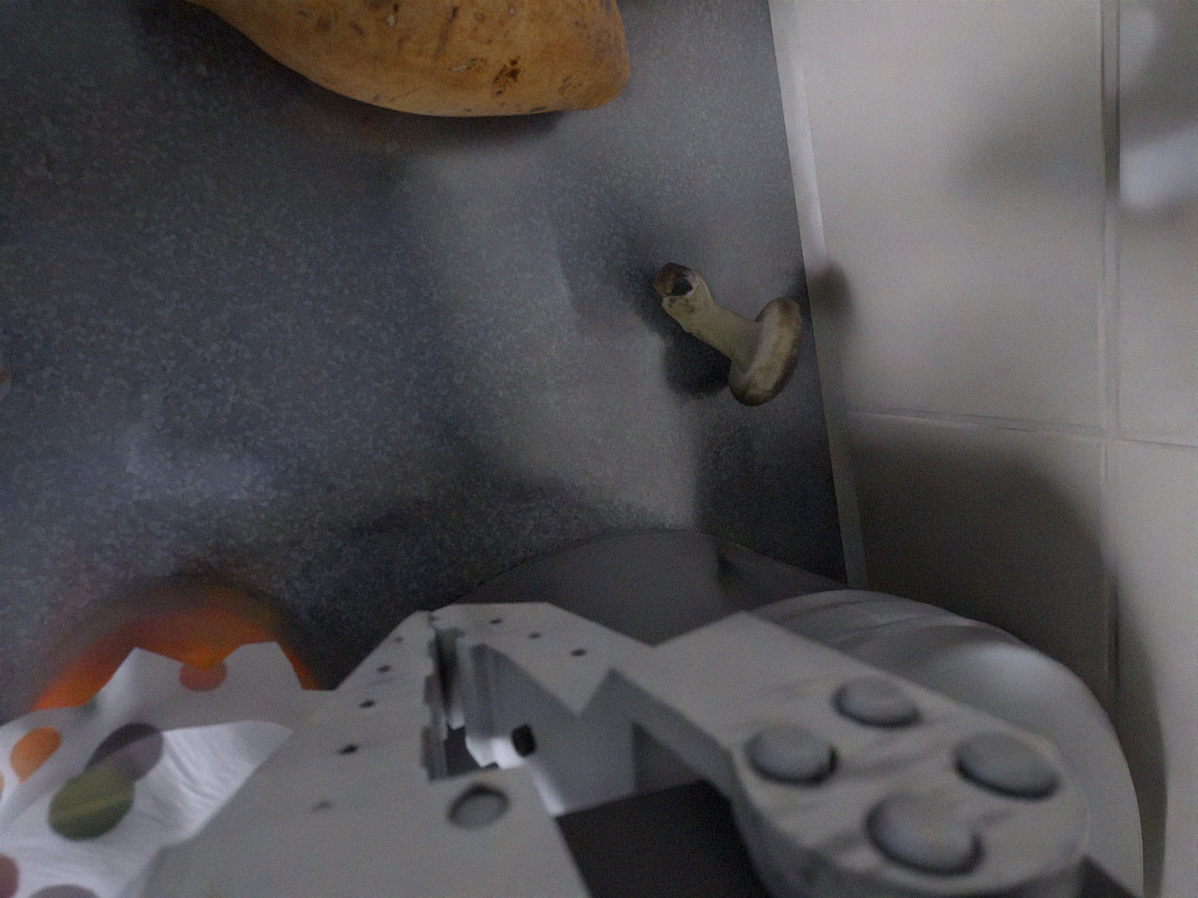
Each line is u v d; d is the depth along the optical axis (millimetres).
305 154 173
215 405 170
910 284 245
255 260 170
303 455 183
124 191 155
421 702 81
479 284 202
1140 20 170
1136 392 199
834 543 308
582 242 218
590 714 69
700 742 53
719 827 53
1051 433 224
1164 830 241
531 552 225
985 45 199
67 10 145
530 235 209
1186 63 166
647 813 55
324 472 186
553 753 81
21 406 151
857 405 284
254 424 176
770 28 246
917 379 257
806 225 268
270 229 171
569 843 53
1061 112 190
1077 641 242
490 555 217
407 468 199
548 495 225
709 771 53
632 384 237
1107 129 184
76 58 147
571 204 214
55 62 145
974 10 198
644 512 247
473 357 204
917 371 255
